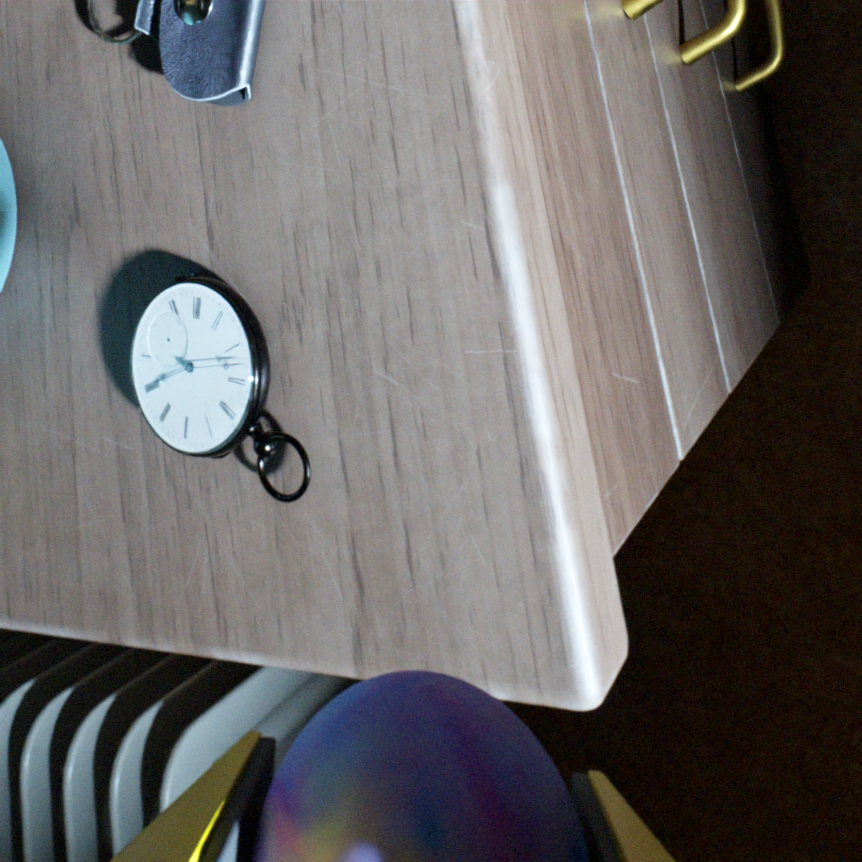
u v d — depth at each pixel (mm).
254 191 229
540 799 85
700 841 869
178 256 241
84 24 272
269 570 213
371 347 205
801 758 832
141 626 233
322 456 209
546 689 175
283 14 230
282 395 217
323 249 215
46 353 265
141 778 529
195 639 223
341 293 211
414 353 199
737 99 634
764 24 921
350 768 86
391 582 196
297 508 211
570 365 200
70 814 529
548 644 176
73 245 264
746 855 847
